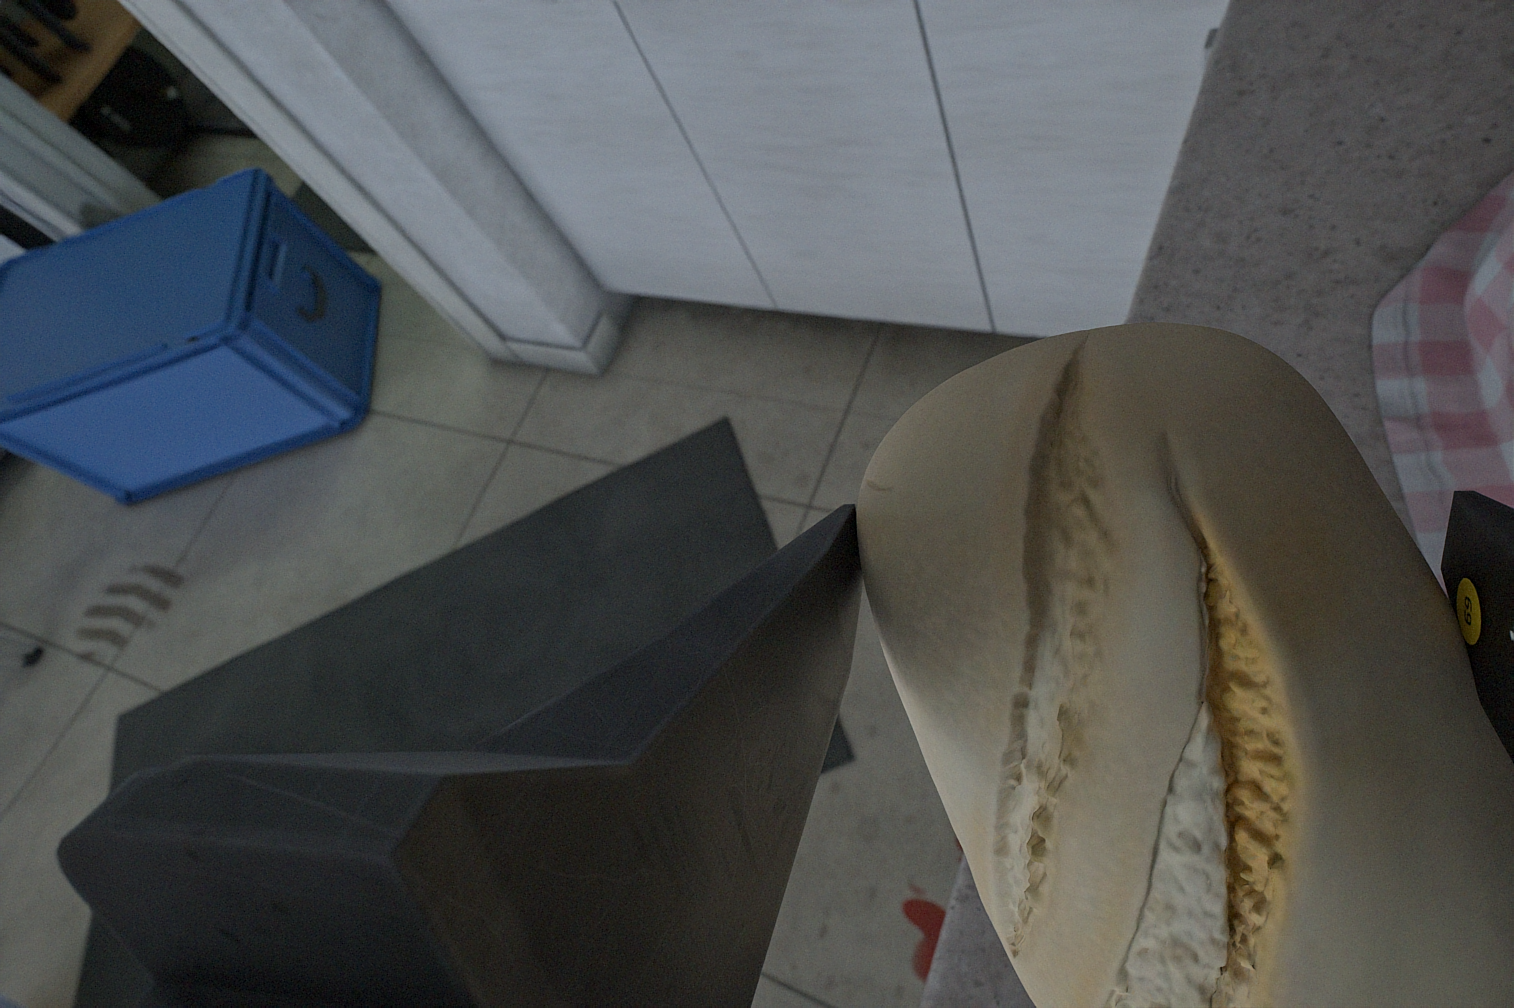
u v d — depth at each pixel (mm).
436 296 1694
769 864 105
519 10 1166
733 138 1220
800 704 110
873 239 1292
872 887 1188
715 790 94
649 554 1523
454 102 1370
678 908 89
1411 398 336
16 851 1707
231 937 69
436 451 1803
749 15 1038
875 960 1151
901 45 997
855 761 1264
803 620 110
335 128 1348
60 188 2038
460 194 1407
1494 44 388
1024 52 951
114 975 1519
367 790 63
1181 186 408
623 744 84
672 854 87
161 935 72
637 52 1151
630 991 83
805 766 112
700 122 1217
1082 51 927
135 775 70
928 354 1512
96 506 2077
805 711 112
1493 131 372
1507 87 378
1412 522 319
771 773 104
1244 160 403
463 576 1638
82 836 67
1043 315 1303
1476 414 327
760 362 1626
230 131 2578
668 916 87
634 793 81
